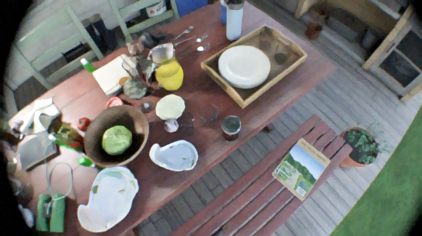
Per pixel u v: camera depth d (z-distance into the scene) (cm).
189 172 75.0
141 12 210.0
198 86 93.5
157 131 82.8
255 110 87.5
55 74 111.3
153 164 76.3
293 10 225.2
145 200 70.1
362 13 207.3
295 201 96.5
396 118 168.3
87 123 79.5
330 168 104.0
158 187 72.3
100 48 197.5
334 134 113.2
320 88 182.9
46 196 66.3
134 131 81.0
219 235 87.8
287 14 234.2
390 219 128.8
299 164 104.8
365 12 203.6
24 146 76.3
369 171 146.3
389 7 141.1
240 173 147.0
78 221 65.8
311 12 220.8
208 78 95.7
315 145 110.1
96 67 99.5
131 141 74.9
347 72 192.6
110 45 202.5
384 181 142.5
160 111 82.4
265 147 156.3
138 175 74.3
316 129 114.7
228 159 151.9
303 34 217.5
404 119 167.8
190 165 75.5
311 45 209.4
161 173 74.7
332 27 213.2
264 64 92.7
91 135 72.9
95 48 118.1
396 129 163.0
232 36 103.0
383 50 166.3
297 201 96.5
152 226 129.8
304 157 106.5
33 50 176.3
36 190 70.0
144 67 86.9
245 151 154.8
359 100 177.1
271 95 91.1
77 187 71.5
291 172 102.8
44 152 74.7
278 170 103.4
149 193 71.3
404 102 174.2
